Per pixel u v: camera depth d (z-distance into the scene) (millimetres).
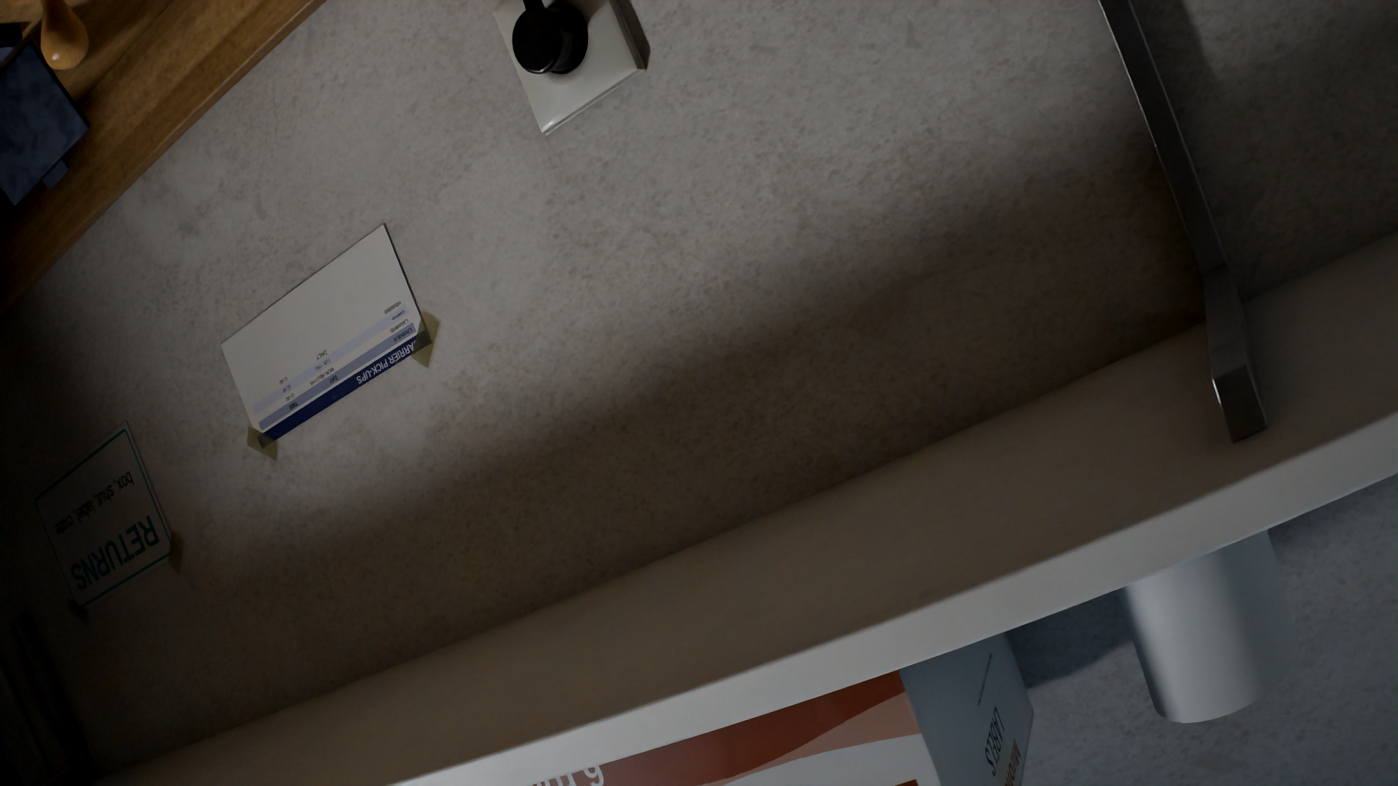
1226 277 568
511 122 787
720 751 554
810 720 533
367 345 880
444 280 838
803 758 538
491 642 835
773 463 763
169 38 877
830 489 740
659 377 784
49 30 665
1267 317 562
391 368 877
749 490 775
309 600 972
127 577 1076
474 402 851
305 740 833
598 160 766
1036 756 731
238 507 984
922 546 533
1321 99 575
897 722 517
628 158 757
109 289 998
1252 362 475
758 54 706
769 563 648
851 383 729
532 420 833
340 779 672
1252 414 427
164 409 999
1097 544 425
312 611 973
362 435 904
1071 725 716
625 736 536
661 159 748
